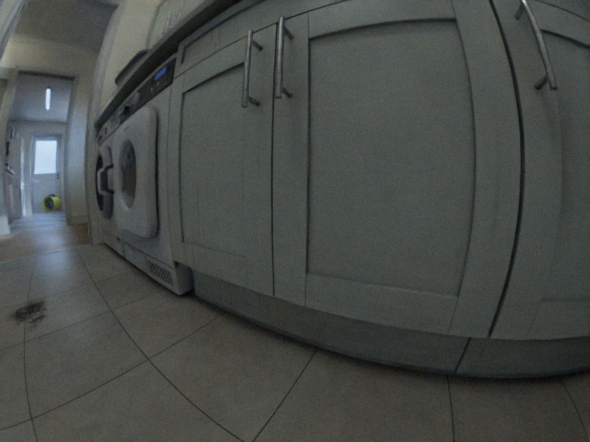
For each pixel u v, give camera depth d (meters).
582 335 0.124
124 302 0.524
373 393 0.296
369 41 0.257
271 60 0.332
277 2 0.315
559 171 0.153
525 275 0.191
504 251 0.206
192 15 0.377
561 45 0.103
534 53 0.135
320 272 0.349
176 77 0.482
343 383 0.327
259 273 0.404
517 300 0.197
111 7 0.768
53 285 0.486
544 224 0.173
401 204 0.276
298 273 0.361
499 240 0.209
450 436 0.174
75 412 0.140
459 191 0.236
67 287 0.509
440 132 0.237
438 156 0.244
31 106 1.735
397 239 0.284
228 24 0.380
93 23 1.076
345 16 0.258
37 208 2.784
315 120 0.319
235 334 0.468
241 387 0.311
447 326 0.251
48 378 0.163
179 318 0.503
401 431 0.209
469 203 0.231
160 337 0.410
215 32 0.403
